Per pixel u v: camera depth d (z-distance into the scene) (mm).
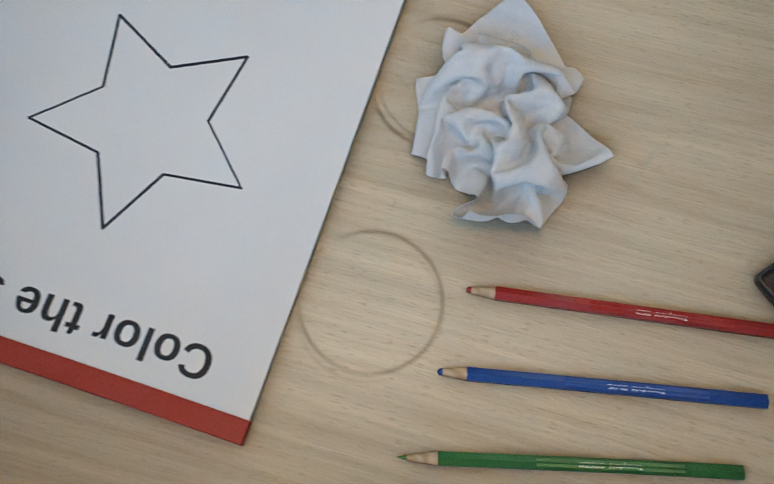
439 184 578
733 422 543
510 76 572
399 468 539
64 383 545
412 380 551
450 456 534
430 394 549
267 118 581
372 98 591
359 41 592
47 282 559
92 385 544
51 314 555
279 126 579
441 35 600
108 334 552
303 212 567
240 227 565
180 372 546
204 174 573
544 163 545
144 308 555
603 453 540
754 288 560
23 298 557
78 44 594
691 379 549
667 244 567
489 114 565
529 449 541
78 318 554
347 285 564
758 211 571
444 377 551
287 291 556
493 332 556
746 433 541
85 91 586
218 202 569
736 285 561
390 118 588
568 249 567
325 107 582
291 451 543
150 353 549
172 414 540
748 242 567
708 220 570
